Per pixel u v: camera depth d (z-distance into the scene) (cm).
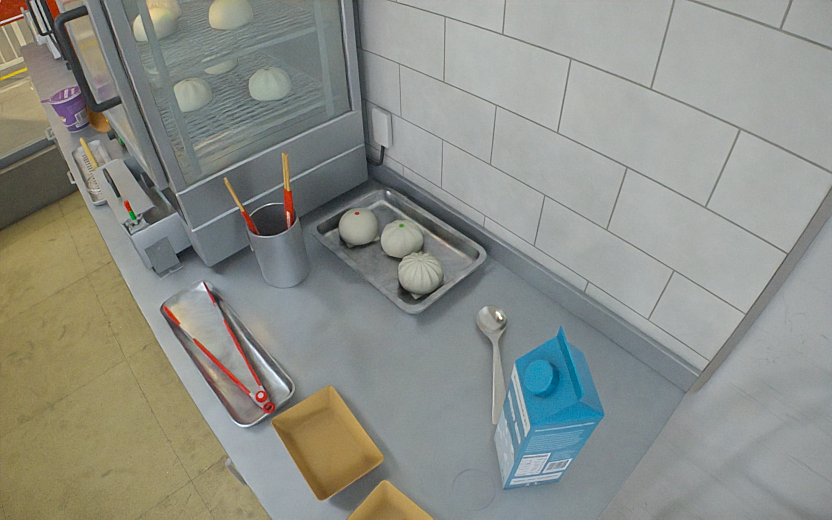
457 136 72.7
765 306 46.3
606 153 54.0
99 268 202.8
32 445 140.3
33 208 233.7
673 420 66.8
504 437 50.8
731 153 42.2
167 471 137.0
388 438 57.9
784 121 36.7
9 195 220.6
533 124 60.3
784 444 52.2
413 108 77.3
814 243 39.8
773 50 34.5
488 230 78.6
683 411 64.3
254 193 76.6
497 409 59.9
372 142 92.2
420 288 72.6
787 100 35.6
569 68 51.9
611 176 55.0
